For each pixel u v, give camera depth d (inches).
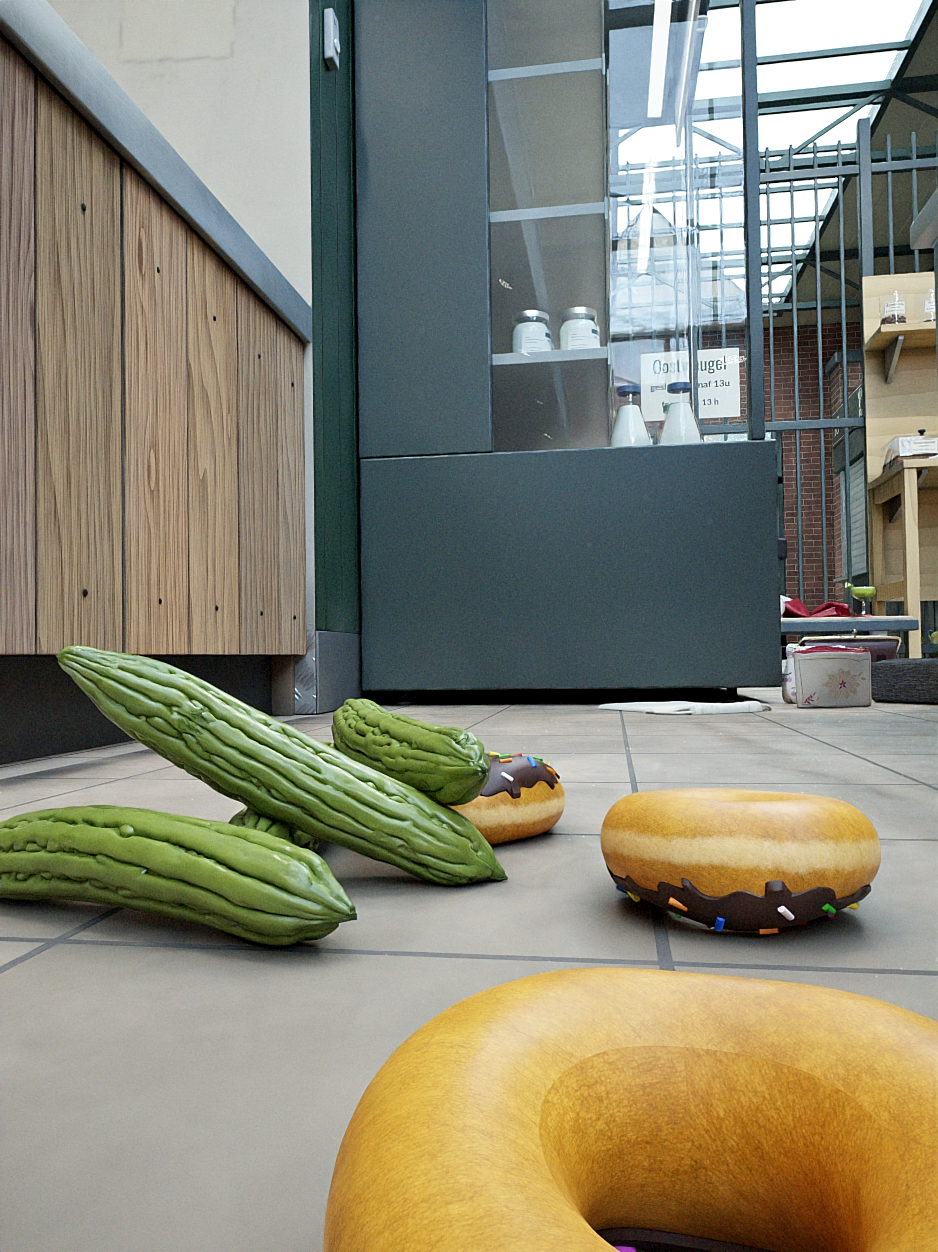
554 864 16.30
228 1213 6.16
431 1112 4.30
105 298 36.97
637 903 13.67
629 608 67.23
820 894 11.56
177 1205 6.25
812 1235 4.70
